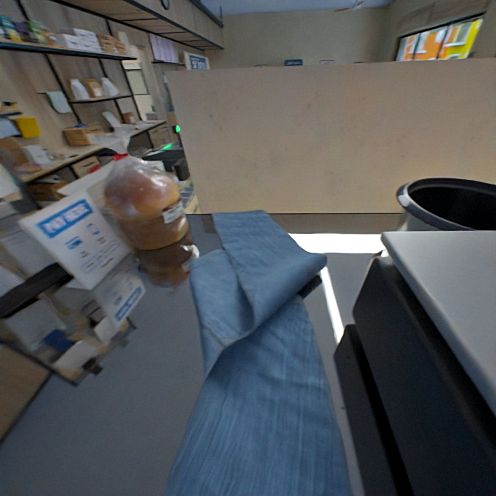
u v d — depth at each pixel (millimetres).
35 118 2370
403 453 182
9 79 2136
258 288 304
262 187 849
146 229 419
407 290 194
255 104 674
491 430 118
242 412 225
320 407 228
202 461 186
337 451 201
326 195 859
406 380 177
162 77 5063
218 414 214
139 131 3393
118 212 388
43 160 2143
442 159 746
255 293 294
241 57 8137
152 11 3285
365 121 687
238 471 191
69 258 341
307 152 755
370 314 241
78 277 353
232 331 265
